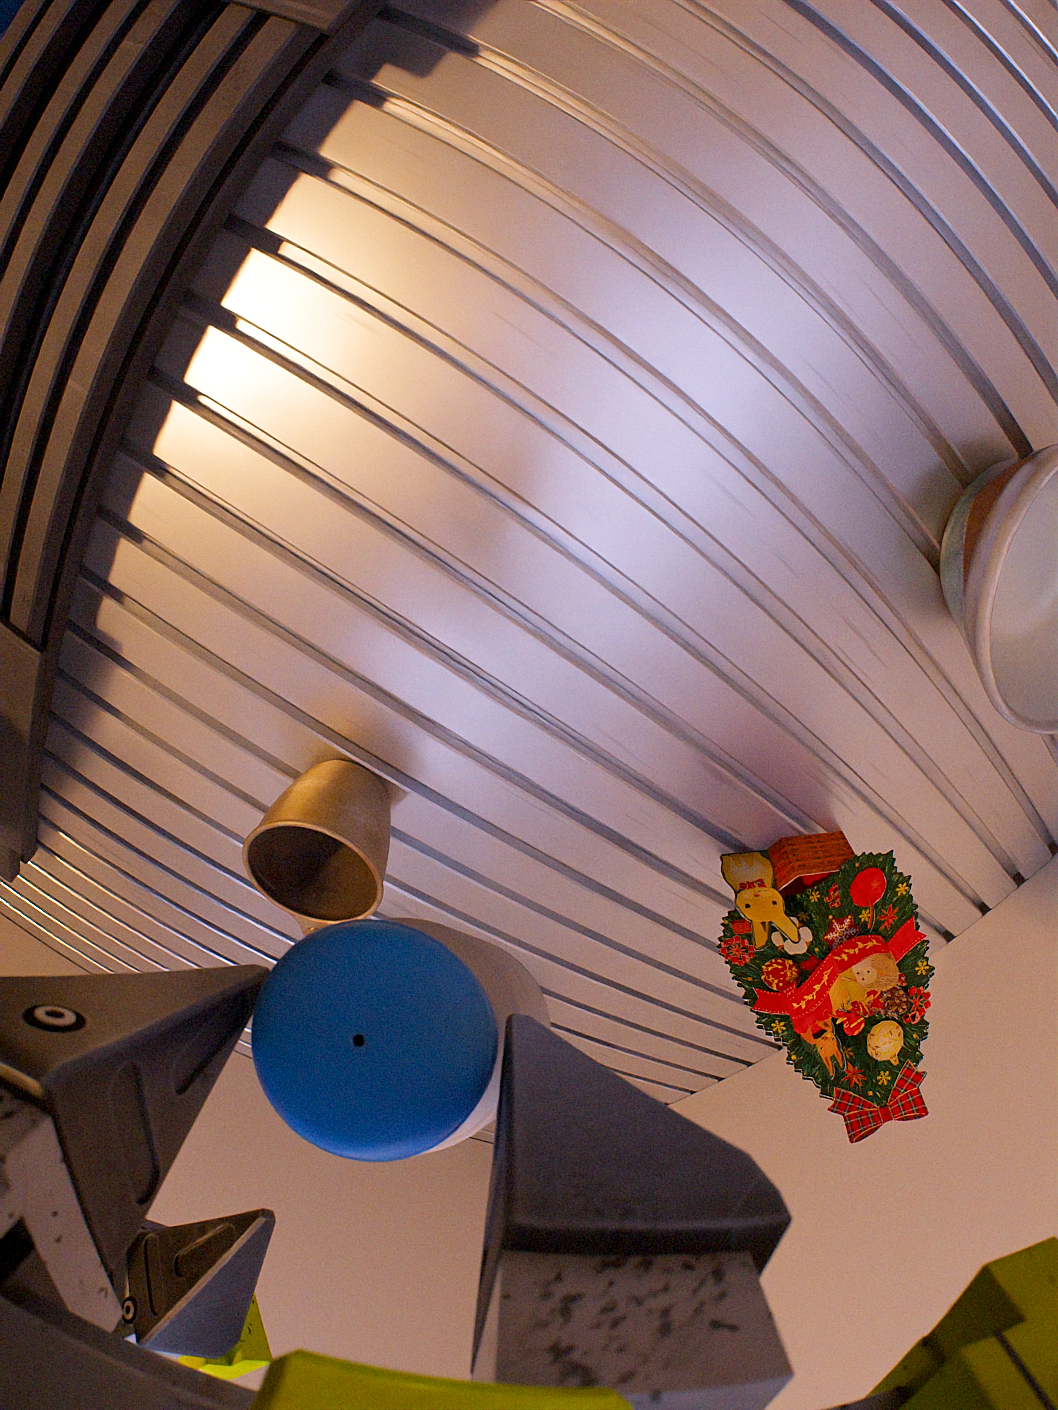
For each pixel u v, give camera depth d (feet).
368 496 0.818
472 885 1.216
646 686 0.959
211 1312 0.264
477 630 0.922
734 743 1.008
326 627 0.928
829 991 0.792
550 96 0.535
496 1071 0.301
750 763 1.029
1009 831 1.109
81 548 0.841
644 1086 1.733
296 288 0.660
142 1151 0.170
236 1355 0.300
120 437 0.754
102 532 0.846
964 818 1.116
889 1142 1.101
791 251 0.602
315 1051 0.235
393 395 0.743
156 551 0.883
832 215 0.591
